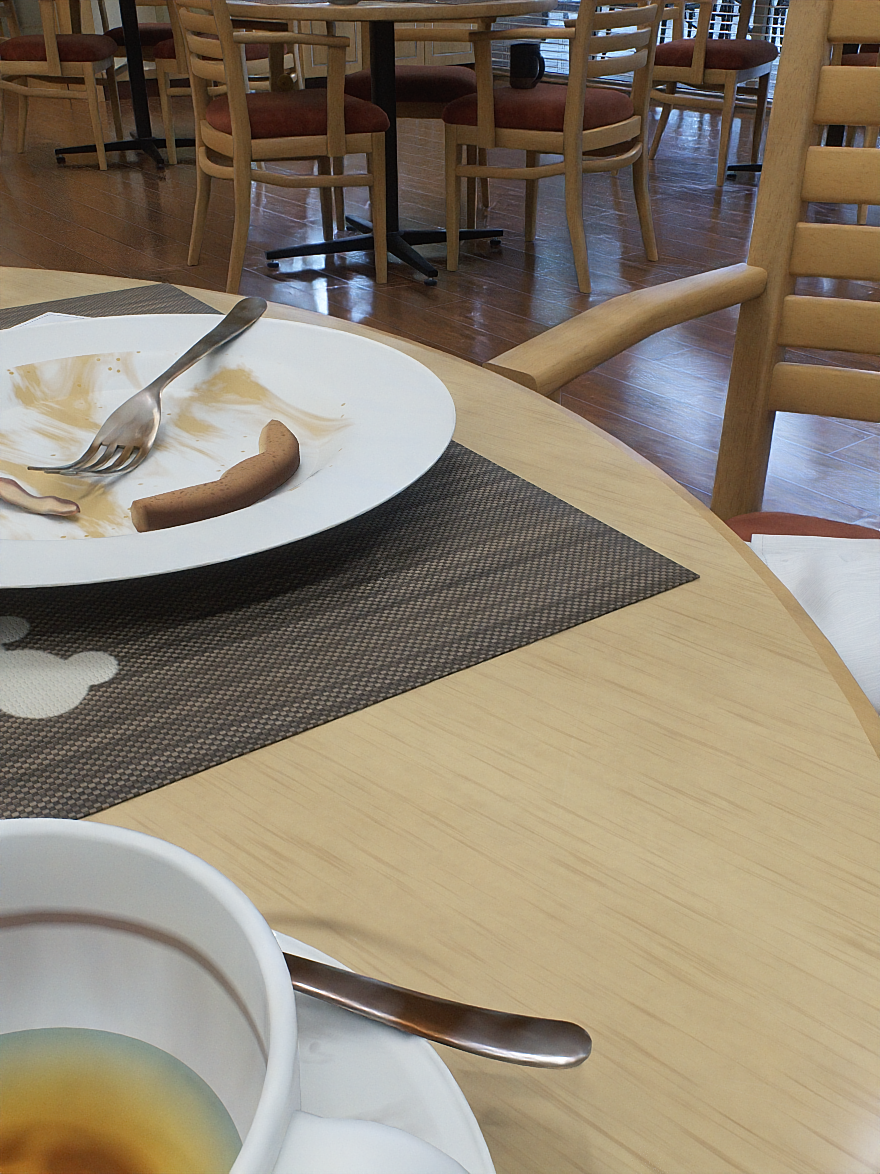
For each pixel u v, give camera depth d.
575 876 0.271
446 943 0.254
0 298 0.690
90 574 0.347
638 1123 0.216
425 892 0.267
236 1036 0.182
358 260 3.628
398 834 0.284
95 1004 0.197
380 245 3.330
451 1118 0.194
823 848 0.279
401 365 0.510
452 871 0.273
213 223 4.076
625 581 0.390
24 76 5.119
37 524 0.414
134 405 0.479
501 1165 0.209
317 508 0.388
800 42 0.909
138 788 0.298
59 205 4.331
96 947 0.194
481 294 3.292
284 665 0.347
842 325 0.958
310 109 3.134
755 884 0.269
